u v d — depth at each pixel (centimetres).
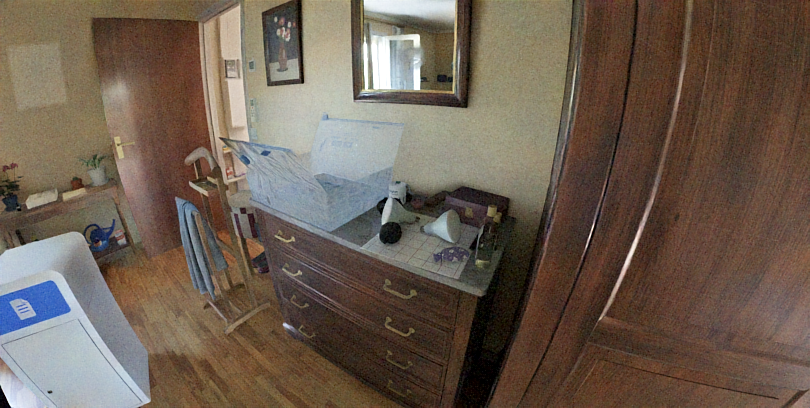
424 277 70.2
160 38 157.3
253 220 151.4
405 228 88.8
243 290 169.1
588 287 40.0
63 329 56.8
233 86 240.4
